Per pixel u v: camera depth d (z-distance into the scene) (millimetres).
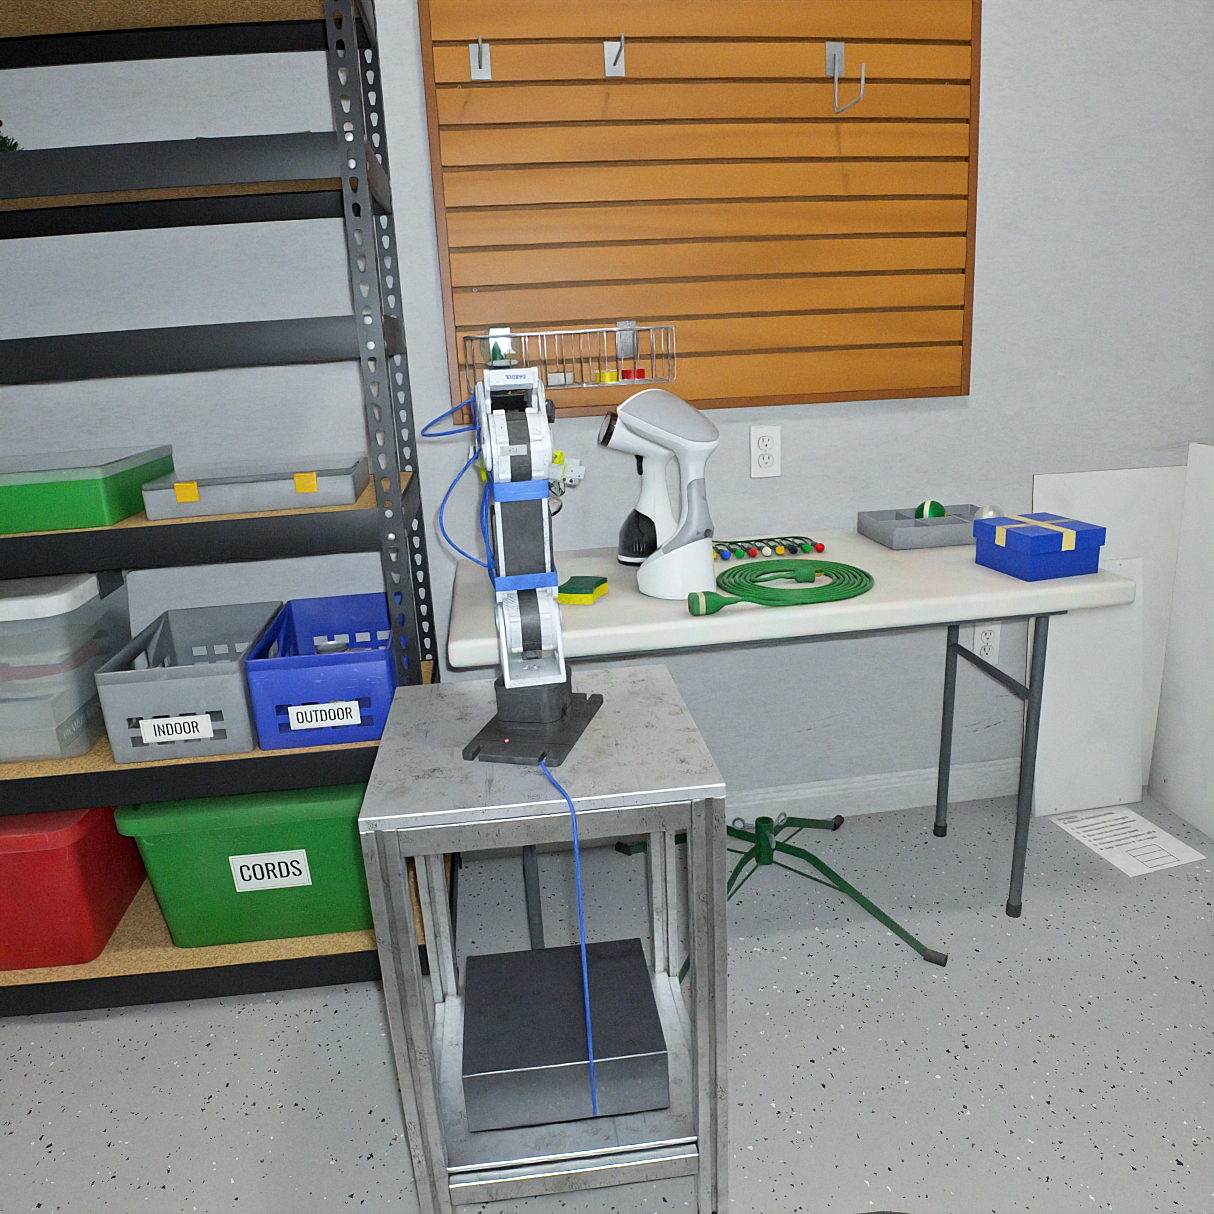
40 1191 1302
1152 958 1691
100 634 1764
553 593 1154
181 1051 1588
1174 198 1980
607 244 1846
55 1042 1612
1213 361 2098
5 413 1777
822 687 2186
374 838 1005
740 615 1470
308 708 1581
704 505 1537
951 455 2072
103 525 1458
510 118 1744
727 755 2200
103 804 1551
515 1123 1226
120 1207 1277
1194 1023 1520
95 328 1759
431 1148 1130
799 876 2036
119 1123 1430
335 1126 1420
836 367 1963
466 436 1916
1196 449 2016
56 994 1636
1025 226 1953
